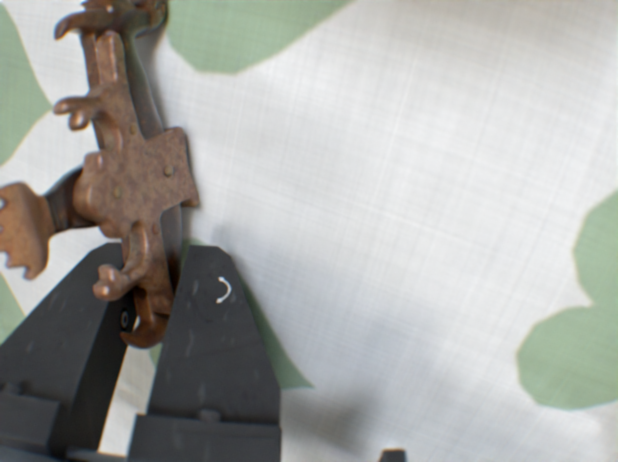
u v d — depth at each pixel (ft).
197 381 0.396
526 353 0.513
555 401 0.520
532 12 0.389
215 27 0.505
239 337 0.438
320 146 0.514
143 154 0.476
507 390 0.538
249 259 0.599
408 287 0.537
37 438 0.310
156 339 0.514
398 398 0.597
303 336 0.613
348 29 0.458
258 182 0.556
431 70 0.445
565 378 0.505
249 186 0.562
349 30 0.458
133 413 0.826
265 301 0.614
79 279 0.485
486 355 0.532
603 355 0.478
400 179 0.496
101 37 0.433
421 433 0.606
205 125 0.554
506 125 0.438
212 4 0.496
